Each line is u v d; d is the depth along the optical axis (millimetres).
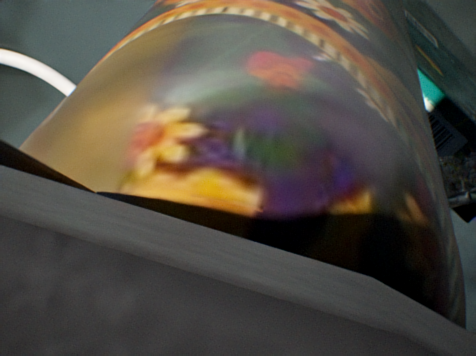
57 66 812
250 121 133
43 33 803
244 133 131
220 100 136
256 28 167
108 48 801
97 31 797
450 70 513
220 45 156
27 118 832
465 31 763
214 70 144
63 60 809
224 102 135
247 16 175
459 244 830
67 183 107
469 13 758
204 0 190
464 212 479
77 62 809
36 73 327
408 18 530
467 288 844
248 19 173
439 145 468
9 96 827
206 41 159
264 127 132
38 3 794
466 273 839
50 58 810
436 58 508
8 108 831
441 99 460
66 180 106
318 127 136
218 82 140
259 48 156
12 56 327
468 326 857
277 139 131
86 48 803
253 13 177
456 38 766
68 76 814
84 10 792
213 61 148
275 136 131
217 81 140
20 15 799
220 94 137
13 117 833
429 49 511
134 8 786
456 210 479
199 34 164
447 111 462
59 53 808
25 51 810
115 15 790
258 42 159
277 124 133
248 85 140
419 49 491
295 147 131
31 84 820
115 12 789
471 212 479
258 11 178
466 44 767
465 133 465
